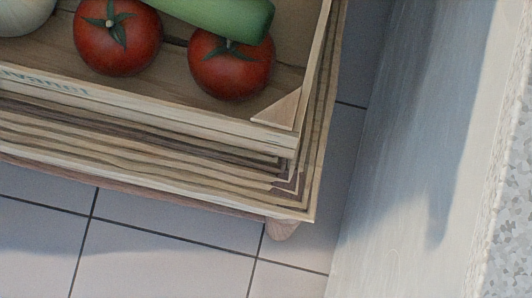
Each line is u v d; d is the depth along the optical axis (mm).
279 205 813
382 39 1292
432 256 520
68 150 818
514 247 401
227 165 816
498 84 455
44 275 1255
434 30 750
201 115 701
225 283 1253
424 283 525
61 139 817
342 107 1281
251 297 1251
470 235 436
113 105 759
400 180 737
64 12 822
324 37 830
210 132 766
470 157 480
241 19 735
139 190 1088
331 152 1274
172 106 699
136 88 811
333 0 832
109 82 812
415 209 623
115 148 816
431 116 652
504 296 398
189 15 745
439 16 740
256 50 765
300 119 699
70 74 813
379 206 841
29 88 772
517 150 406
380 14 1296
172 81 812
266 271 1255
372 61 1289
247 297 1252
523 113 408
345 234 1136
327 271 1255
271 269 1255
